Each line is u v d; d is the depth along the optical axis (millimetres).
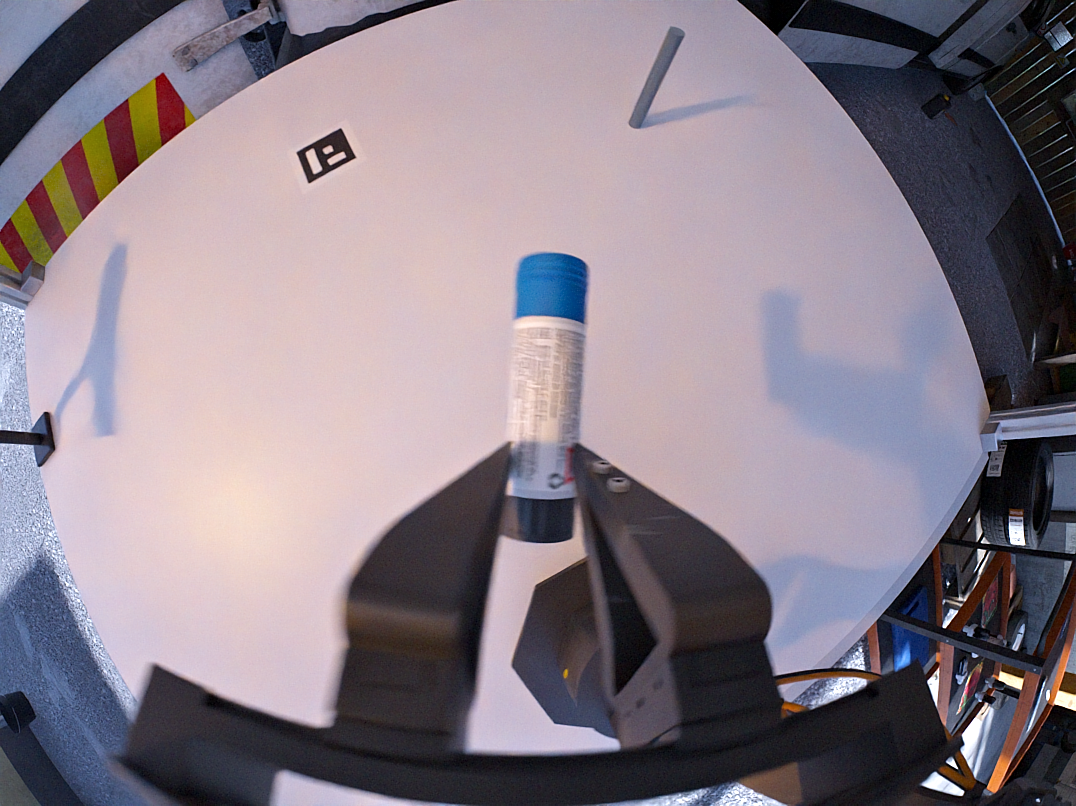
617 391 384
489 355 376
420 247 379
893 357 429
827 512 396
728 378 397
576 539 367
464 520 82
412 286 375
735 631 58
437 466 362
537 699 338
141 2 193
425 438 363
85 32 154
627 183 409
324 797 303
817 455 400
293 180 374
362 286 370
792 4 738
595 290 392
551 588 351
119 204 345
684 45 451
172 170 359
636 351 389
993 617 694
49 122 224
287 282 363
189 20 294
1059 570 941
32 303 311
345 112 388
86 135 317
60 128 255
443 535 75
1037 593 1118
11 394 888
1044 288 1705
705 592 61
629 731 70
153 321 342
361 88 393
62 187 349
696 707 51
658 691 60
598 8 445
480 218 388
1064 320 1448
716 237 413
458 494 92
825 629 382
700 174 421
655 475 380
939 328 450
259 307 358
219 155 367
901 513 409
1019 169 1993
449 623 56
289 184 373
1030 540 839
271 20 412
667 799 1041
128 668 287
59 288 322
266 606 329
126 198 347
